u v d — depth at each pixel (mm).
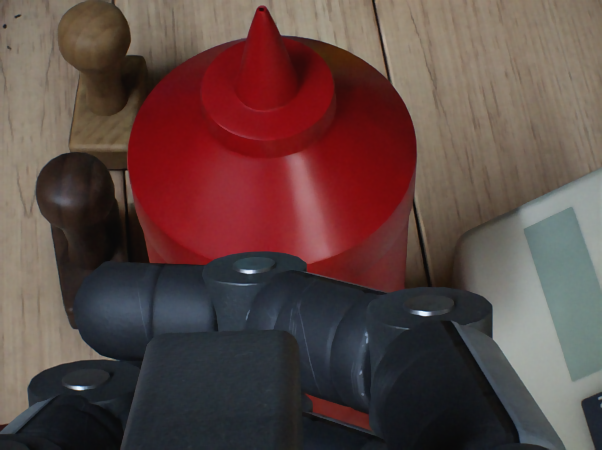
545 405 465
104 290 231
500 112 648
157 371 130
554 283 481
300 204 389
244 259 232
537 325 478
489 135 641
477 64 663
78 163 550
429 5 682
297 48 398
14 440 220
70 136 625
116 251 590
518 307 485
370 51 668
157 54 671
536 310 481
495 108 649
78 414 231
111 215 599
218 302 225
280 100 385
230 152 389
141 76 640
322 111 386
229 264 231
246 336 138
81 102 632
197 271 230
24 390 579
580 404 459
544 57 664
